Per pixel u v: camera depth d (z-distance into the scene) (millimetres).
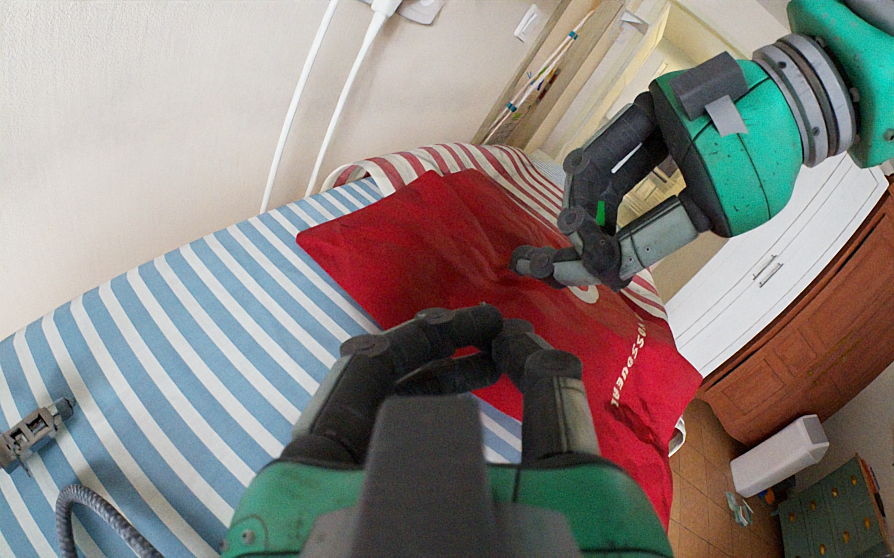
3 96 80
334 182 334
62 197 159
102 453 86
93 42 118
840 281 1267
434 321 137
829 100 75
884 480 978
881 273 1083
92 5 101
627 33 1820
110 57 136
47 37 87
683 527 1282
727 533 1358
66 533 54
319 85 340
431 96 574
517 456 187
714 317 1749
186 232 310
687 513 1365
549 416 93
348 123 438
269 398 145
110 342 116
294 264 209
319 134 403
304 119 360
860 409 1598
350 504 50
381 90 443
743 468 1739
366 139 505
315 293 202
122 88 159
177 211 282
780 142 94
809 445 1339
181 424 115
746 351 1734
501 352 143
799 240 1349
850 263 1201
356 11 297
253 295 179
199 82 215
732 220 114
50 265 172
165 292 149
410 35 398
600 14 1280
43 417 71
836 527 1015
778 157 96
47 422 71
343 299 210
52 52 96
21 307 154
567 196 172
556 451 80
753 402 1785
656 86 141
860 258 1153
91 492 70
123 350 118
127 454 93
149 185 234
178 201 276
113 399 102
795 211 1319
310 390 159
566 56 1448
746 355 1742
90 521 66
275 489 53
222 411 129
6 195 112
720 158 109
